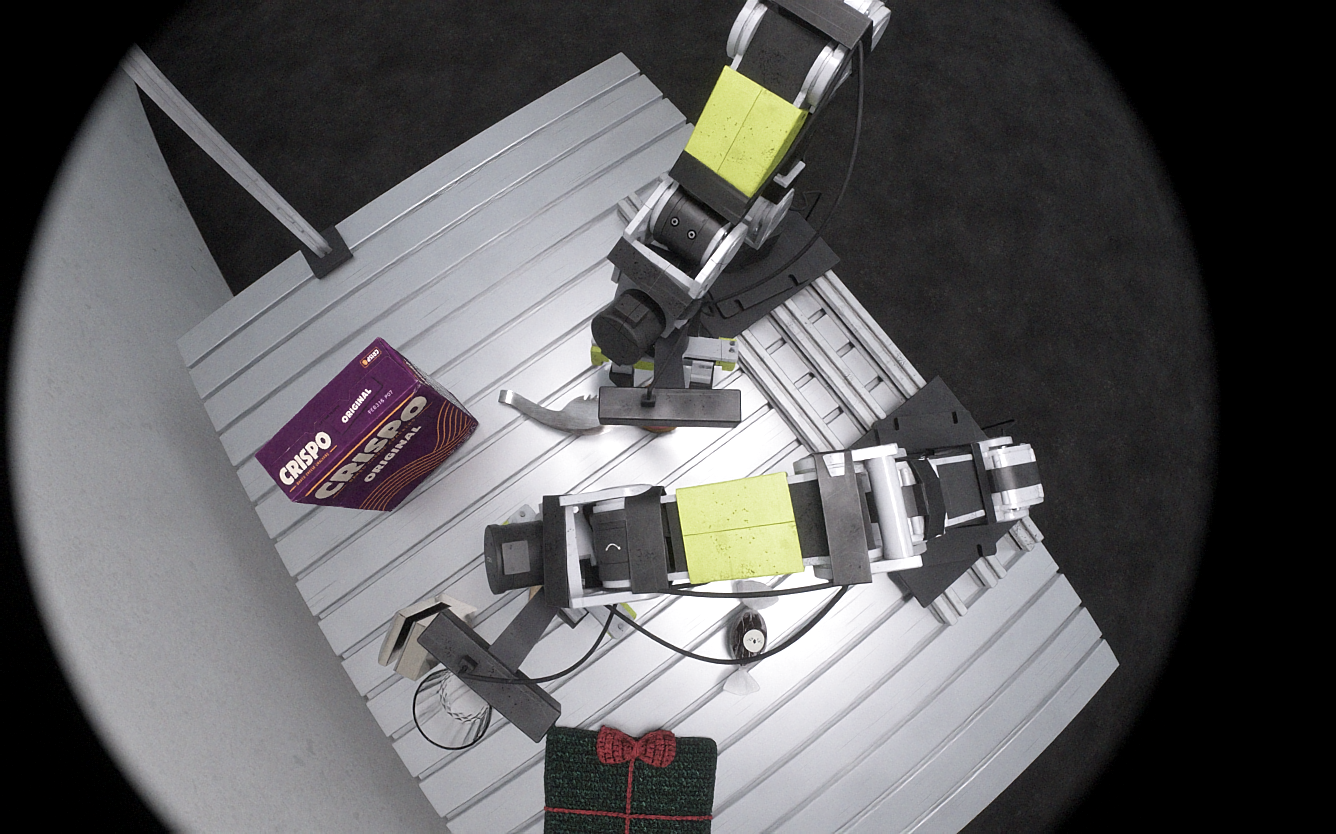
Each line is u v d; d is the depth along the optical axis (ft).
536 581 1.401
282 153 5.223
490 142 2.523
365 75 5.406
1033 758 1.913
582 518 1.440
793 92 1.159
